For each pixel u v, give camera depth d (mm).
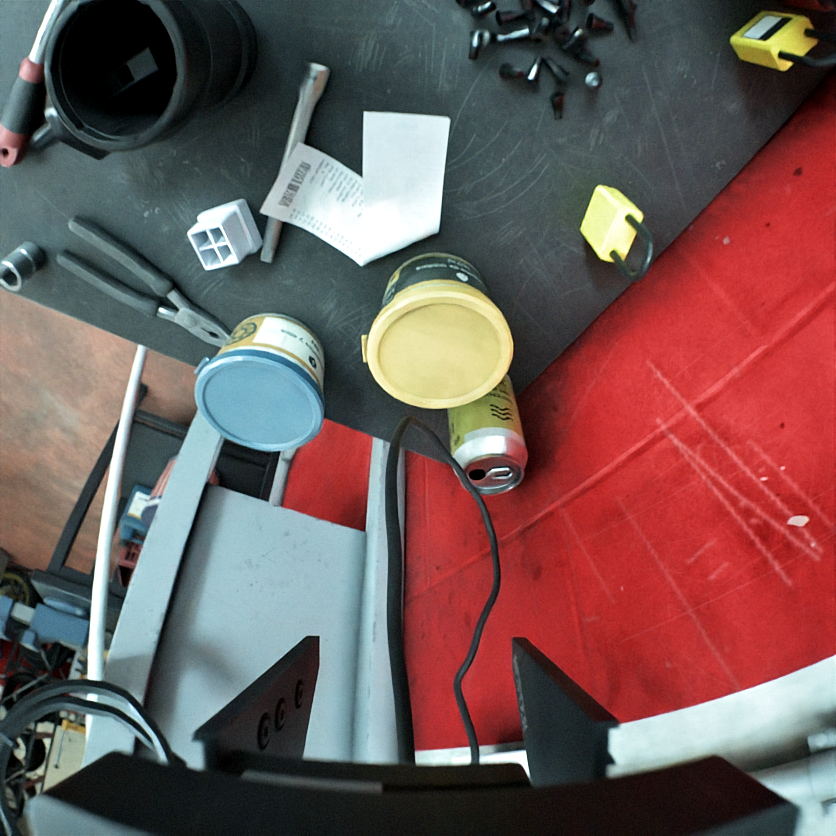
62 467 2026
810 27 141
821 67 136
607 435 323
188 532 418
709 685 185
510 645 331
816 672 140
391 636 157
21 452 1937
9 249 302
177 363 1508
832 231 188
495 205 301
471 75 233
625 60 216
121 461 689
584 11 196
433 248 328
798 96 206
